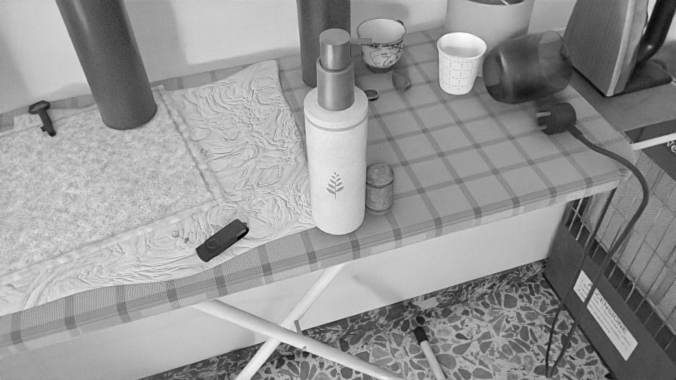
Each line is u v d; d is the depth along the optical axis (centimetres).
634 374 124.5
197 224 58.4
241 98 73.3
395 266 134.5
